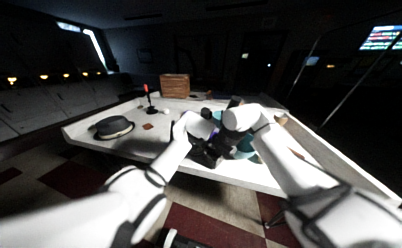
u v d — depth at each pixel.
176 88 1.439
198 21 2.768
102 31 3.654
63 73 2.258
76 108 2.548
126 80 3.868
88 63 2.634
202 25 2.787
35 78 1.936
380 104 2.223
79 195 1.079
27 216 0.099
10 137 1.792
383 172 1.354
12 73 1.722
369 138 1.982
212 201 1.047
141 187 0.209
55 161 1.442
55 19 2.665
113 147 0.627
